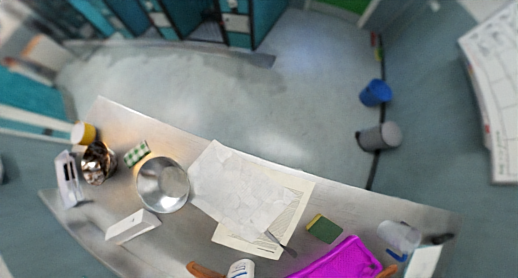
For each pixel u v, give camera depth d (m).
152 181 0.373
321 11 1.841
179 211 0.370
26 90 0.720
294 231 0.358
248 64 1.543
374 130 1.089
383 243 0.332
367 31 1.780
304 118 1.385
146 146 0.411
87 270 0.178
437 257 0.284
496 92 0.288
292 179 0.395
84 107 1.459
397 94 1.175
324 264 0.319
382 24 1.537
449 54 0.579
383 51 1.560
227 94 1.448
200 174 0.398
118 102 1.456
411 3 0.939
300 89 1.462
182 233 0.353
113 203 0.366
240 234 0.355
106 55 1.711
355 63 1.574
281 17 1.794
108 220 0.348
